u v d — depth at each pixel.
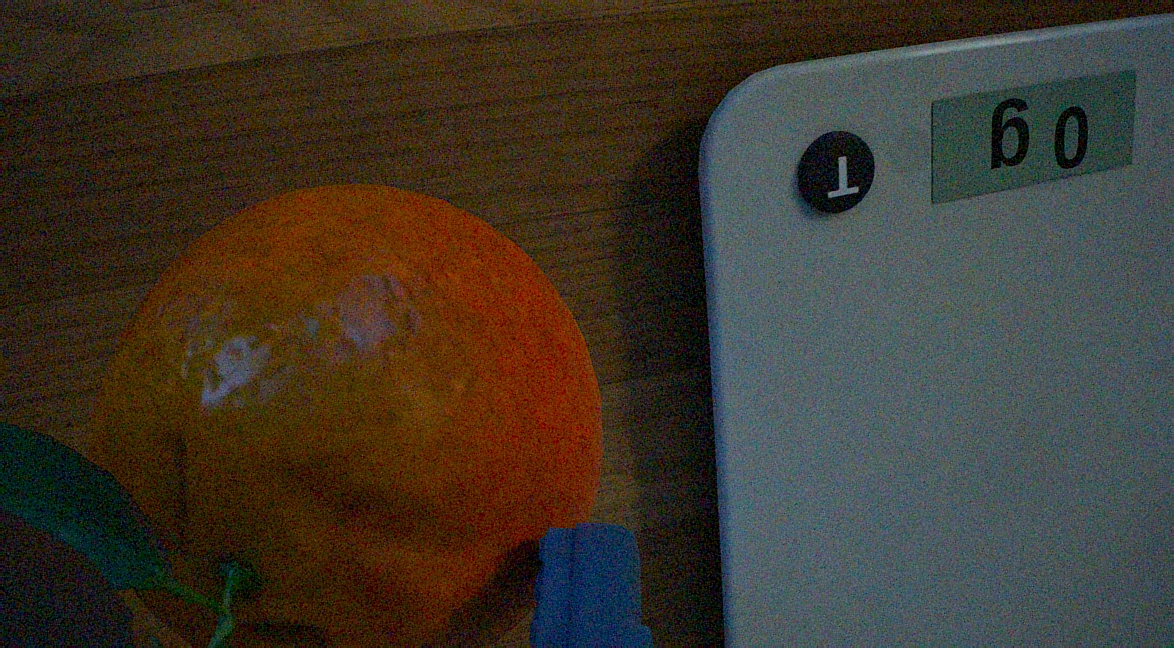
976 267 0.280
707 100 0.263
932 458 0.298
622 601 0.127
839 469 0.290
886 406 0.287
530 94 0.251
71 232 0.233
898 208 0.267
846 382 0.281
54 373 0.242
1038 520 0.320
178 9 0.223
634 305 0.277
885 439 0.291
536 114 0.253
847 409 0.284
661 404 0.289
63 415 0.246
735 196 0.254
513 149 0.254
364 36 0.236
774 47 0.263
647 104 0.259
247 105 0.234
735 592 0.296
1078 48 0.265
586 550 0.135
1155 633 0.359
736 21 0.258
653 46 0.255
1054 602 0.336
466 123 0.249
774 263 0.263
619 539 0.138
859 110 0.255
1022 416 0.303
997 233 0.278
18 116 0.221
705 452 0.299
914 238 0.271
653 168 0.265
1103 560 0.336
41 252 0.232
